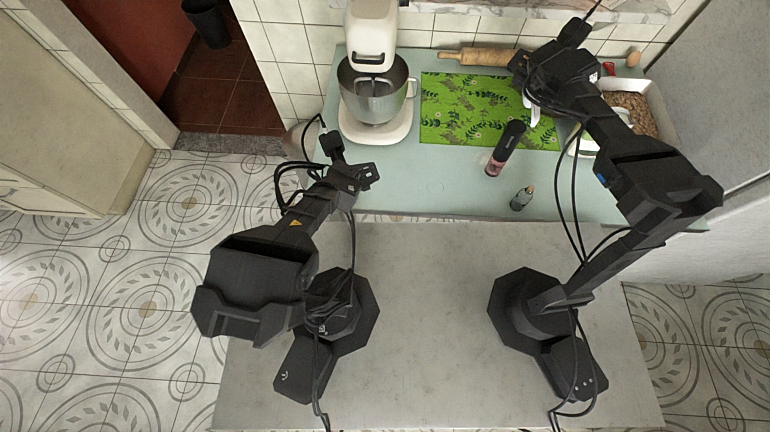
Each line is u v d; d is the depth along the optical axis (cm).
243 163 181.8
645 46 109.3
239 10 106.4
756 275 156.5
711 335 143.7
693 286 153.6
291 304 27.4
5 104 112.9
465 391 63.6
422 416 61.6
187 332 141.2
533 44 111.2
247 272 28.1
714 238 97.5
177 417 127.0
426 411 62.0
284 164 43.8
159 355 136.9
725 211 84.1
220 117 196.9
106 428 125.0
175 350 137.9
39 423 125.5
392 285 72.9
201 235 161.8
